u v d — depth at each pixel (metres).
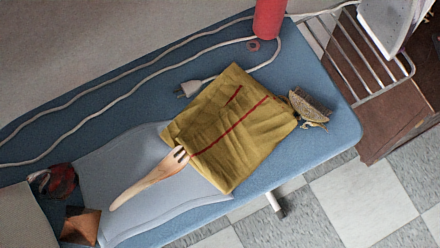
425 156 1.731
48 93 0.973
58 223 0.801
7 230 0.779
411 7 0.767
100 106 0.870
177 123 0.853
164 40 1.023
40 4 0.724
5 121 0.978
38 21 0.758
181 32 1.028
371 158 1.559
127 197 0.796
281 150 0.847
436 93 1.093
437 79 1.105
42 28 0.780
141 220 0.804
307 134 0.857
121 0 0.825
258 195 0.828
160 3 0.893
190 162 0.830
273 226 1.647
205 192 0.821
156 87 0.882
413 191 1.688
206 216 0.809
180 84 0.885
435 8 1.170
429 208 1.668
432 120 1.433
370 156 1.555
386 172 1.710
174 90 0.881
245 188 0.825
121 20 0.879
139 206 0.812
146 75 0.890
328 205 1.671
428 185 1.695
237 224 1.648
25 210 0.782
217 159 0.829
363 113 1.462
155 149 0.844
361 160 1.706
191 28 1.034
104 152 0.841
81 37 0.862
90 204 0.812
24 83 0.895
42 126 0.856
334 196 1.681
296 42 0.915
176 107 0.870
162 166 0.824
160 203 0.814
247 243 1.628
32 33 0.777
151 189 0.821
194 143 0.832
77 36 0.853
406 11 0.766
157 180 0.814
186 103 0.873
